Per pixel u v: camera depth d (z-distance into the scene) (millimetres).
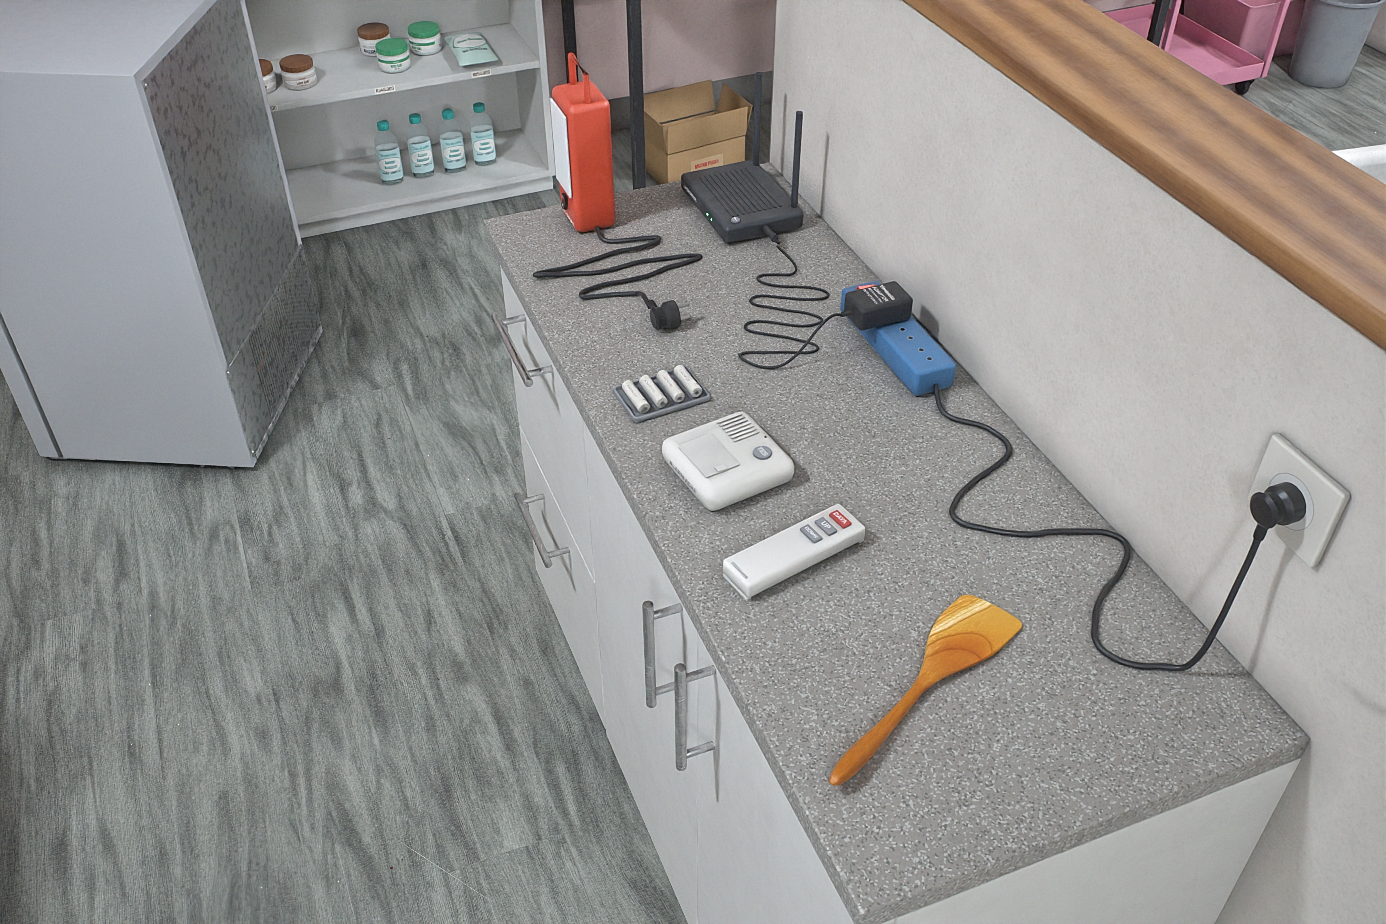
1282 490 1054
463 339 2952
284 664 2223
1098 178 1212
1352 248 993
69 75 2047
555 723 2126
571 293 1664
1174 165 1095
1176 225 1127
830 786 1093
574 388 1515
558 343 1580
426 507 2524
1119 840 1106
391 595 2346
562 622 2151
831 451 1424
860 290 1541
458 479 2586
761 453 1368
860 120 1630
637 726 1762
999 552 1304
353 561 2412
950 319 1542
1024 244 1355
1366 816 1090
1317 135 3705
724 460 1362
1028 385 1417
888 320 1535
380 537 2461
